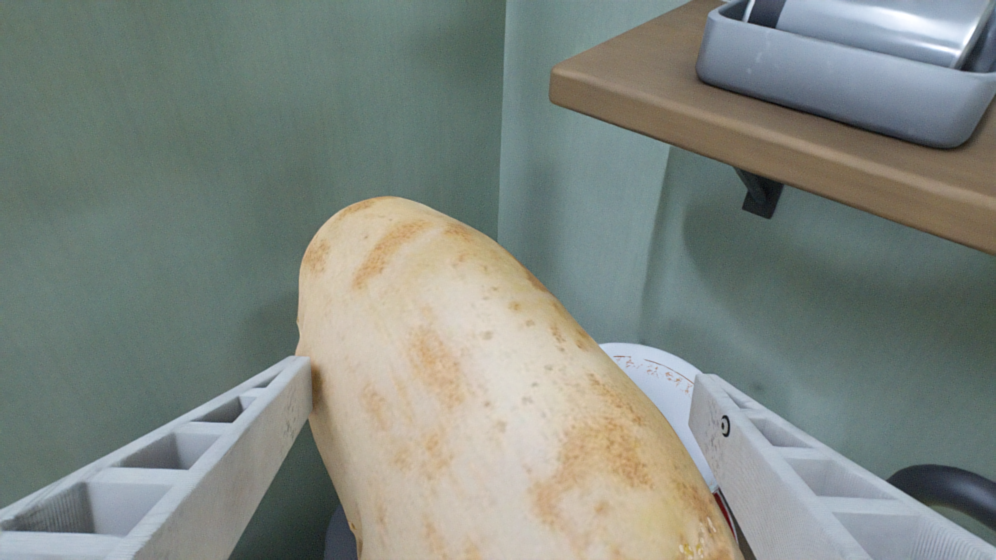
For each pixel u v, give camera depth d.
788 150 0.178
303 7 0.264
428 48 0.334
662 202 0.368
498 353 0.105
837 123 0.185
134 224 0.246
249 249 0.296
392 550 0.102
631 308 0.427
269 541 0.411
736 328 0.379
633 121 0.205
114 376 0.267
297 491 0.412
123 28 0.213
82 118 0.215
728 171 0.332
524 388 0.101
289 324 0.339
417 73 0.335
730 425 0.098
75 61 0.206
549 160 0.408
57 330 0.239
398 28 0.311
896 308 0.311
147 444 0.081
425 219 0.127
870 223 0.299
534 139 0.408
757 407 0.102
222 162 0.265
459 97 0.372
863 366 0.338
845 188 0.173
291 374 0.106
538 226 0.446
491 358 0.105
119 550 0.061
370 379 0.110
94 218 0.232
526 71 0.385
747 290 0.361
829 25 0.176
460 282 0.113
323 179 0.314
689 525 0.095
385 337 0.111
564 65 0.215
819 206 0.310
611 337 0.455
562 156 0.400
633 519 0.092
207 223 0.271
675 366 0.334
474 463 0.097
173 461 0.086
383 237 0.123
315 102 0.290
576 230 0.424
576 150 0.390
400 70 0.324
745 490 0.091
